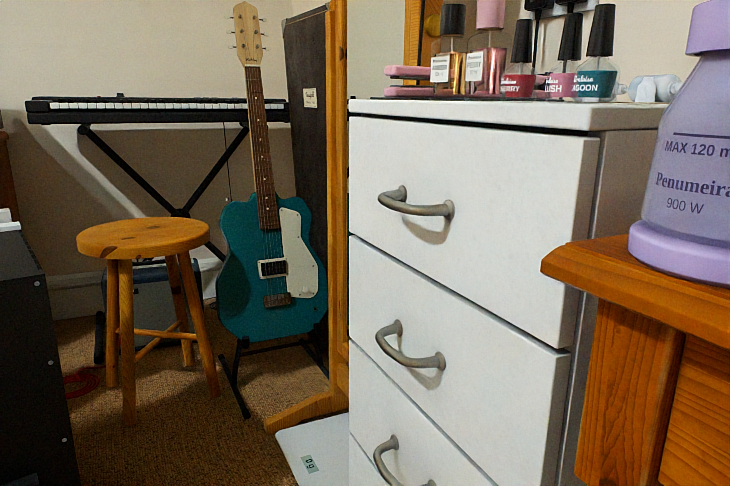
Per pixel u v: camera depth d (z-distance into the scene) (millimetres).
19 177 1820
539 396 440
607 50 384
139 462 1213
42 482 829
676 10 698
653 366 285
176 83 1957
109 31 1824
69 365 1642
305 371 1623
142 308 1683
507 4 984
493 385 496
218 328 1915
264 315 1491
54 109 1603
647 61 743
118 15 1823
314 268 1550
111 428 1335
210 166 2088
